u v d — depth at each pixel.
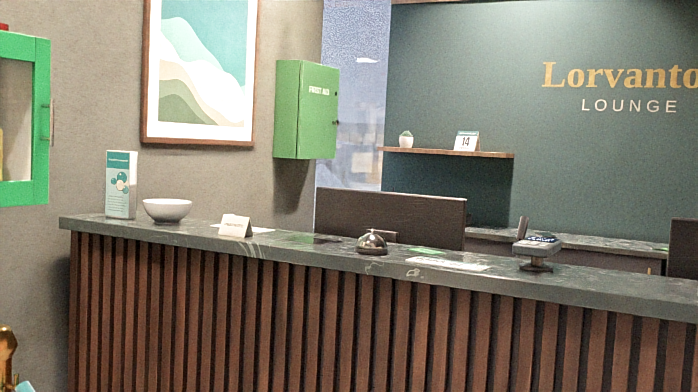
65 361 2.257
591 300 1.406
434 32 4.056
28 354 2.127
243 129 3.008
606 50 3.619
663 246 3.407
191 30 2.654
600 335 1.449
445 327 1.610
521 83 3.833
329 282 1.751
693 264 1.662
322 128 3.350
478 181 3.974
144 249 2.041
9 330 1.187
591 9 3.644
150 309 2.068
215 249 1.853
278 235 1.959
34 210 2.103
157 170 2.566
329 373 1.763
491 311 1.561
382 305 1.684
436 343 1.622
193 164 2.746
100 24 2.270
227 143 2.902
